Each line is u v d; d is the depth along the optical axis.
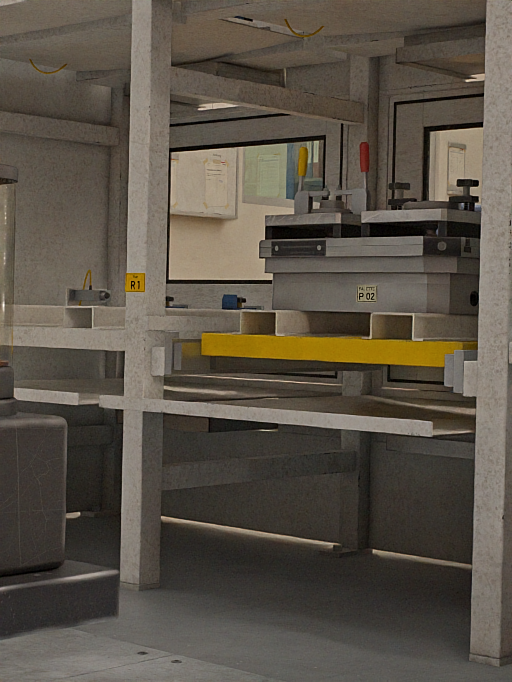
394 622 2.783
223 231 7.043
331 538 3.665
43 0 3.088
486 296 2.468
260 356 2.919
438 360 2.631
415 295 2.752
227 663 2.428
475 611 2.480
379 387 3.566
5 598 0.814
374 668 2.416
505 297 2.443
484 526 2.468
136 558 3.040
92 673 2.314
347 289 2.862
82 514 4.129
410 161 3.507
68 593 0.848
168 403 2.806
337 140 3.658
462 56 3.143
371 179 3.560
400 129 3.527
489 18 2.466
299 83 3.742
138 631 2.654
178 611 2.839
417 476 3.489
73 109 4.062
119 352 4.147
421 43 3.189
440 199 8.320
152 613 2.815
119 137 4.137
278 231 3.021
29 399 3.087
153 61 3.026
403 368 3.518
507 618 2.462
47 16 3.240
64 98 4.037
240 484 3.873
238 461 3.259
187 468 3.143
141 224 3.035
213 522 3.939
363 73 3.552
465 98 3.402
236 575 3.243
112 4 3.098
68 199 4.057
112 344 3.212
